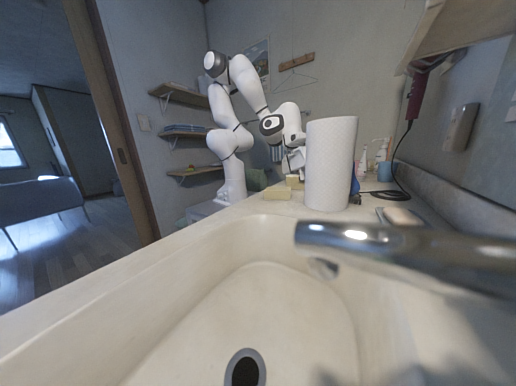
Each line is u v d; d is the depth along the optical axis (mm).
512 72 224
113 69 1042
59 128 3270
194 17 1467
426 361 122
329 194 389
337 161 363
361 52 1007
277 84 1351
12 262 1490
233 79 691
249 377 213
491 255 54
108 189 4029
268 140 680
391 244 68
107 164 3959
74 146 3469
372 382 165
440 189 359
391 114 1009
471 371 115
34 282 1230
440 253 60
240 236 389
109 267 244
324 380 205
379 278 215
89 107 3592
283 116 606
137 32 1129
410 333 141
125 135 1198
